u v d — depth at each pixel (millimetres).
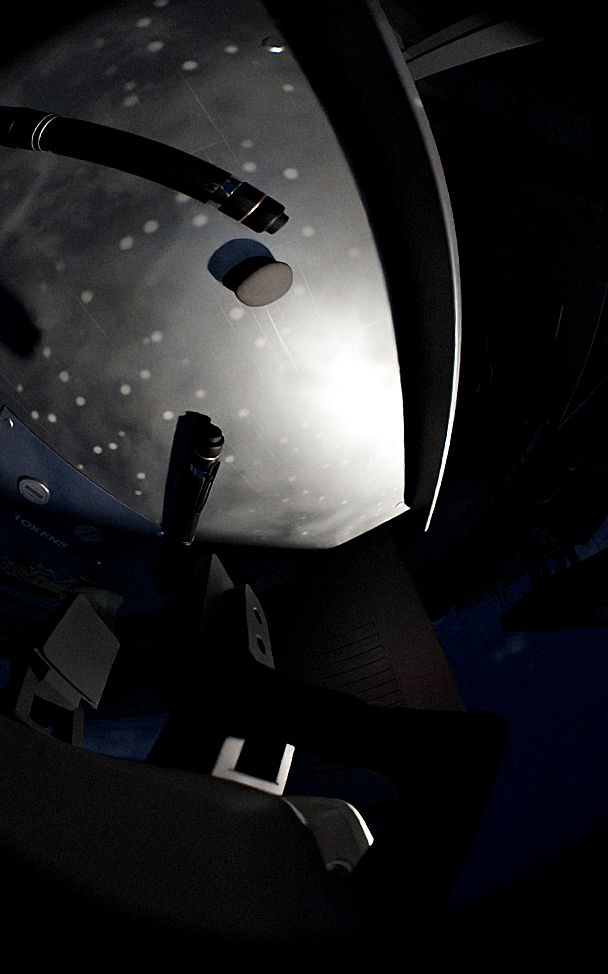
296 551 296
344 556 474
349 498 240
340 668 361
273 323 107
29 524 136
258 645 58
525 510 3611
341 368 135
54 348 75
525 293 549
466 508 3471
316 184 61
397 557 438
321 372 134
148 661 5421
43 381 82
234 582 322
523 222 334
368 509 271
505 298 674
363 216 75
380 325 120
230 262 81
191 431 136
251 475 177
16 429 87
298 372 130
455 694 256
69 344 78
